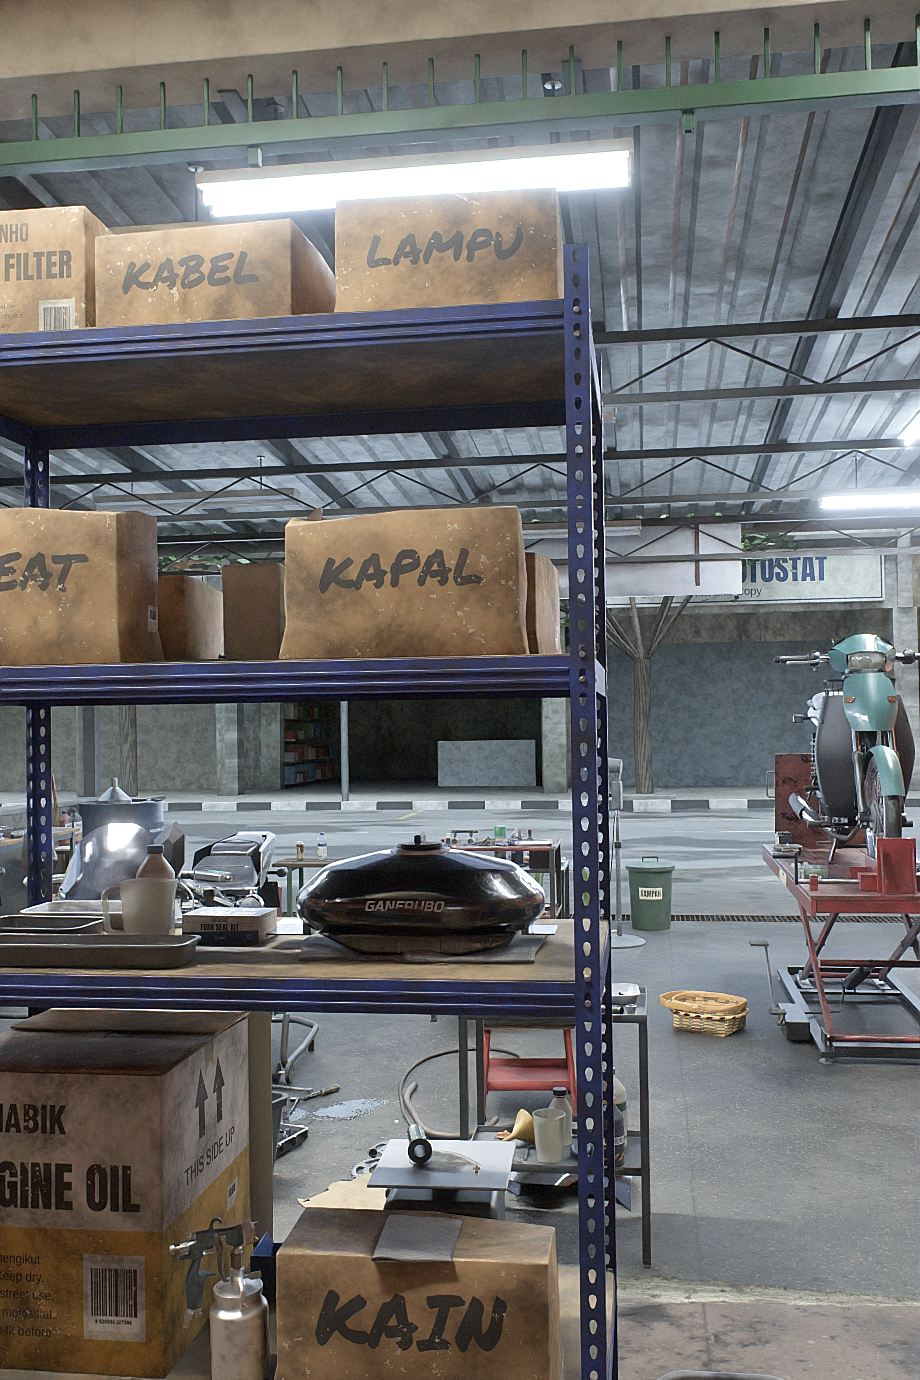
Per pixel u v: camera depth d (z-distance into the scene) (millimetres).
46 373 2294
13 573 2115
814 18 3078
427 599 2010
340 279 2143
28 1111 2152
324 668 1994
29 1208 2145
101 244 2190
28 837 2667
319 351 2183
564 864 6538
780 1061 5152
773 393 5072
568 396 1944
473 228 2114
